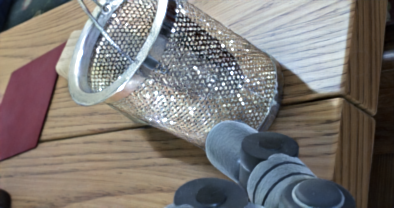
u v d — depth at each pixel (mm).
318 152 312
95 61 373
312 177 224
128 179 423
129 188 417
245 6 420
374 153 1111
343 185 304
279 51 372
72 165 489
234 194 184
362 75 336
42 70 623
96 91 331
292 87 348
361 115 327
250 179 233
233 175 249
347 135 314
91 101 299
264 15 400
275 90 345
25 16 1552
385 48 711
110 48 354
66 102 552
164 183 392
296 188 208
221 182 190
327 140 311
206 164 371
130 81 293
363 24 347
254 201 229
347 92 322
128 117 447
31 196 515
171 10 302
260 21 400
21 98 628
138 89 297
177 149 399
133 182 417
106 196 433
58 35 643
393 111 913
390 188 1129
